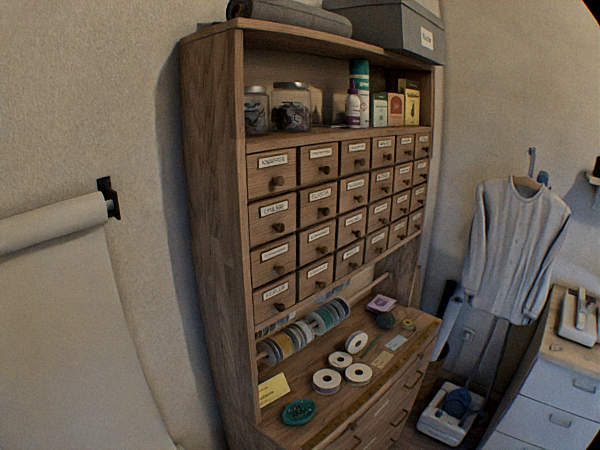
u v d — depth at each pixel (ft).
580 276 3.846
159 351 2.553
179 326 2.640
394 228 3.316
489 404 5.377
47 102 1.533
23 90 1.394
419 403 5.842
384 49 2.449
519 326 4.918
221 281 2.296
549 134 3.847
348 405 2.825
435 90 4.815
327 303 3.643
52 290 1.750
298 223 2.323
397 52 2.556
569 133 3.554
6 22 1.133
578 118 3.342
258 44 2.149
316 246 2.499
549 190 3.180
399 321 3.998
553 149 3.863
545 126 3.863
